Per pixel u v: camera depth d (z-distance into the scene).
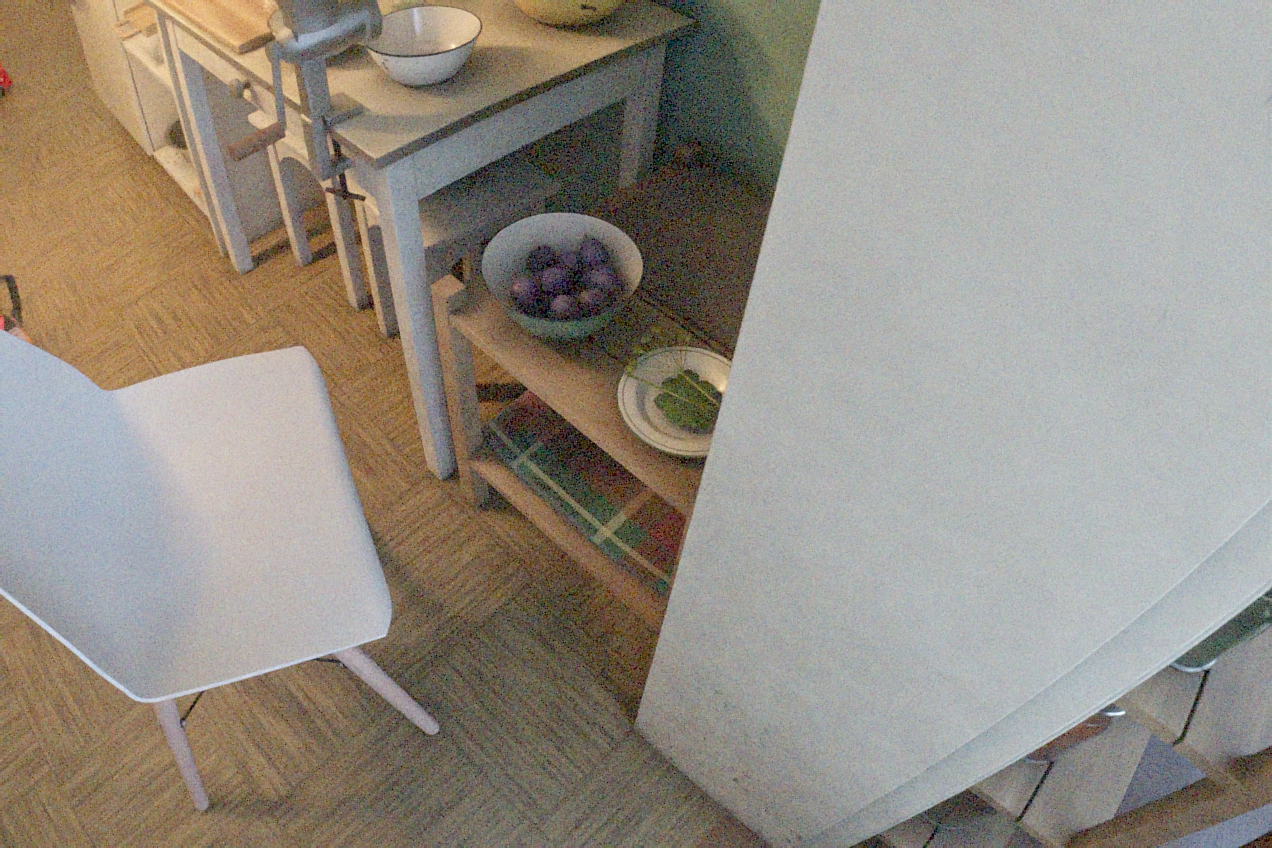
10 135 2.113
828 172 0.400
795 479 0.566
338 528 0.898
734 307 1.104
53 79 2.358
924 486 0.479
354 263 1.624
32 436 0.770
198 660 0.759
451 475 1.482
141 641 0.773
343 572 0.863
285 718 1.154
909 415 0.456
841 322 0.453
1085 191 0.307
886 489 0.505
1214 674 0.581
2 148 2.063
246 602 0.826
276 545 0.880
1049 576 0.443
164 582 0.840
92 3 1.612
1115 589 0.410
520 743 1.185
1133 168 0.285
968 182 0.347
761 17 1.108
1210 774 0.534
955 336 0.402
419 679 1.230
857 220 0.405
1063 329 0.353
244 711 1.148
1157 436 0.343
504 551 1.396
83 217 1.856
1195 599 0.384
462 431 1.260
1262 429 0.297
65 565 0.756
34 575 0.675
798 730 0.803
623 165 1.385
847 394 0.483
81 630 0.703
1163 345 0.318
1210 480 0.331
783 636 0.708
